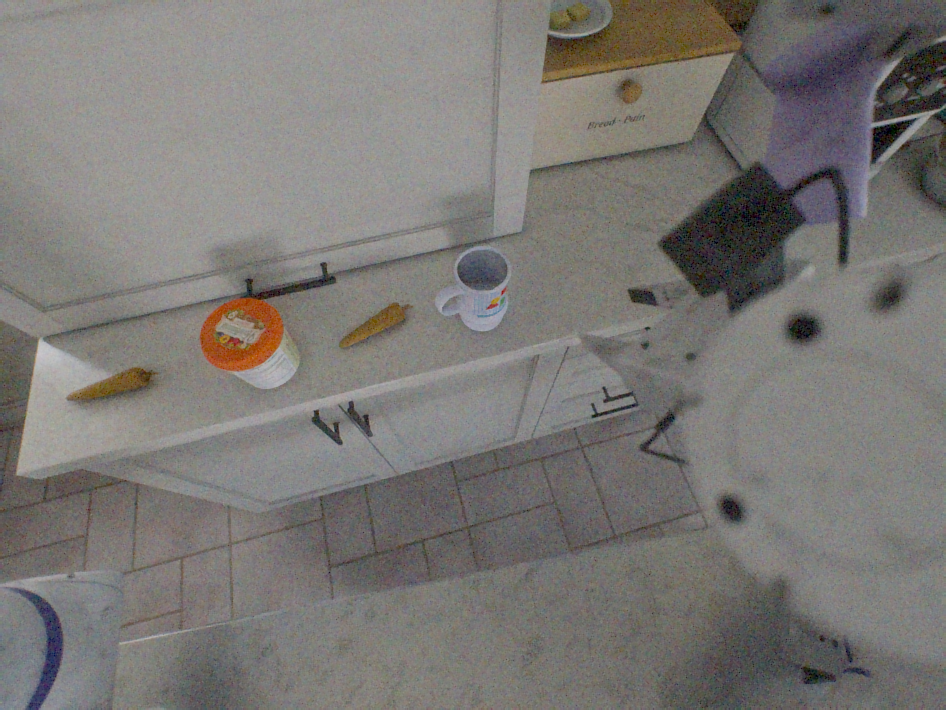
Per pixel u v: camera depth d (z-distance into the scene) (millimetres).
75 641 477
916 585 100
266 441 912
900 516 102
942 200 848
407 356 736
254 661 684
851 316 110
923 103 717
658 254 820
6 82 440
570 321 761
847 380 111
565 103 785
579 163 921
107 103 479
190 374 725
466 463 1567
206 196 609
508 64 549
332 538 1466
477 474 1552
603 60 740
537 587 724
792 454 123
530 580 728
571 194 885
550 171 912
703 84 816
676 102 837
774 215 257
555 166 918
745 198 256
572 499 1512
